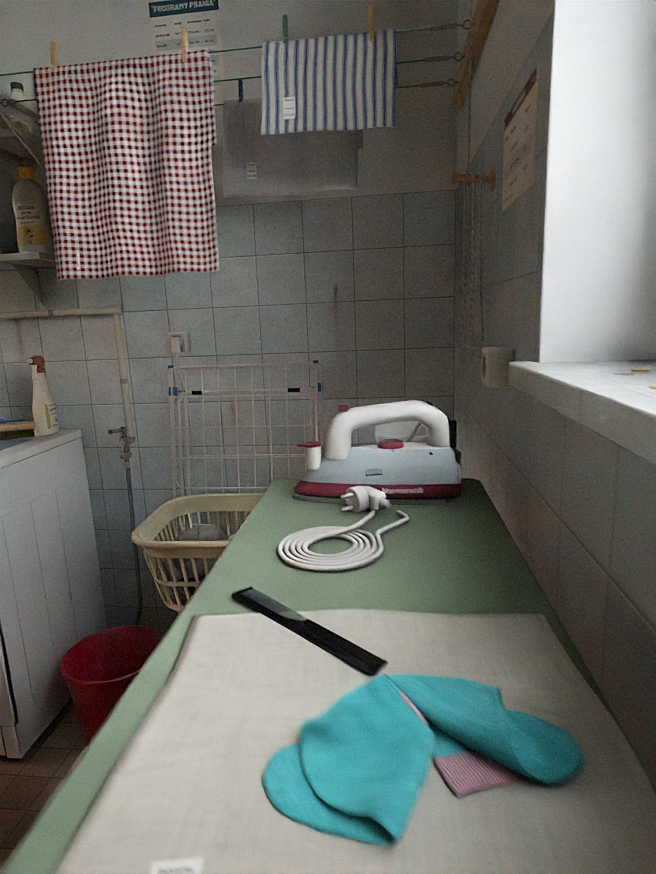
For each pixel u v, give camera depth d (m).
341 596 0.549
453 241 1.638
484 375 0.946
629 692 0.485
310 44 1.136
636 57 0.667
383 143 1.604
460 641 0.460
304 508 0.811
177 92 1.177
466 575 0.582
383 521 0.746
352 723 0.344
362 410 0.818
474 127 1.263
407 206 1.633
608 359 0.744
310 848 0.286
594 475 0.559
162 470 1.910
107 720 0.391
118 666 1.707
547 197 0.711
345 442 0.822
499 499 1.043
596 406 0.458
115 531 1.984
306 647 0.462
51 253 1.684
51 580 1.641
